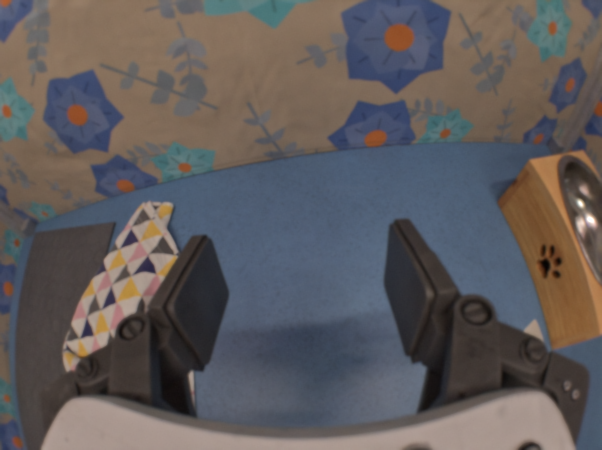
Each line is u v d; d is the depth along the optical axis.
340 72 0.211
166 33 0.149
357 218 0.258
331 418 0.171
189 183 0.304
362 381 0.184
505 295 0.198
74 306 0.230
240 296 0.231
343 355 0.197
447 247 0.232
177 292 0.065
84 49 0.127
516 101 0.224
